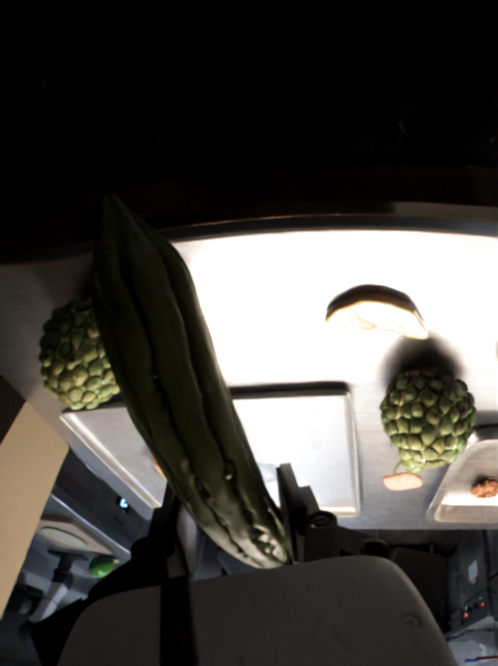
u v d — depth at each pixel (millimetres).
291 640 82
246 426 499
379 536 3484
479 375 403
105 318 89
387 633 84
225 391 124
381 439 518
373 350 383
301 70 780
